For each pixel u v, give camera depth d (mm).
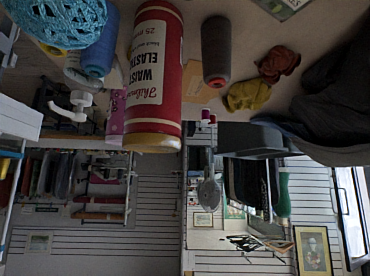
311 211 2844
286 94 570
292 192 2898
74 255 3394
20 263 3336
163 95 247
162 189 3707
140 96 245
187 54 402
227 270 2697
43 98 2104
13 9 144
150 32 266
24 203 3304
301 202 2869
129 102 255
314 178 2958
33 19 146
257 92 479
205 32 301
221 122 1594
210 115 753
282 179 2508
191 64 431
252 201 2408
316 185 2934
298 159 3018
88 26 165
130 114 247
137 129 236
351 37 343
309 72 421
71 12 150
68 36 170
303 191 2907
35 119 1105
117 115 521
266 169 2295
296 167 2988
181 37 294
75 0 148
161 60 257
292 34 339
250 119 802
